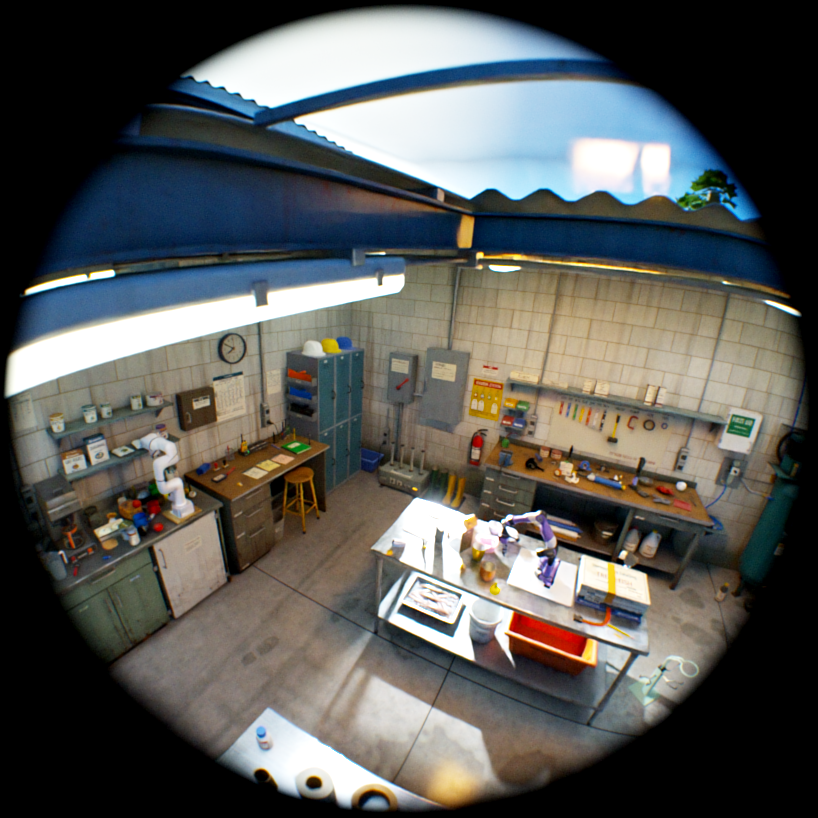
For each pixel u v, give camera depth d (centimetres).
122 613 205.9
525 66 28.7
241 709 197.4
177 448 291.4
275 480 397.9
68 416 208.5
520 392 403.5
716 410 316.2
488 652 232.1
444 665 243.4
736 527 328.9
